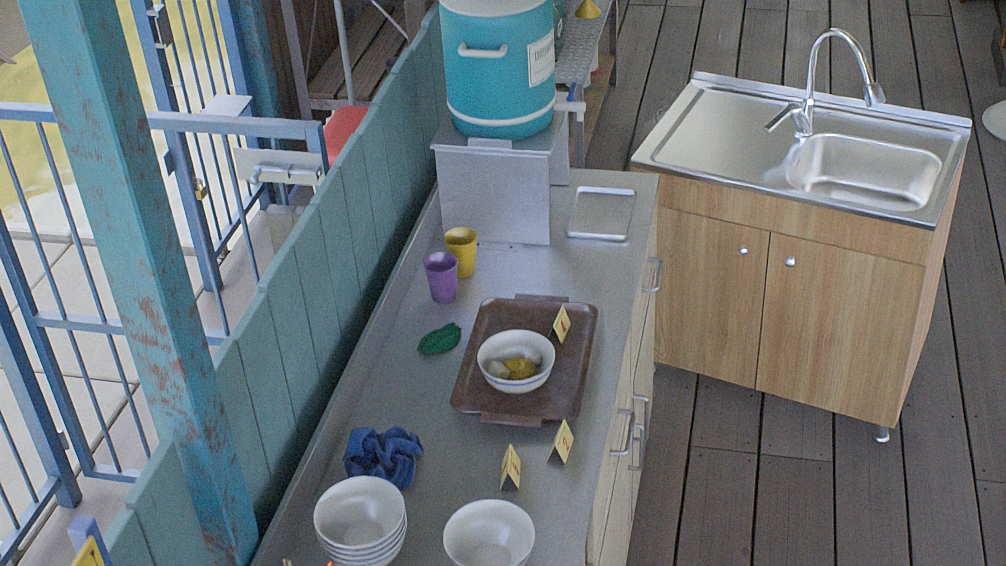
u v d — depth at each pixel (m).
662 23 5.619
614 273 2.622
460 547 1.995
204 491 1.797
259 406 2.014
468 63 2.507
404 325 2.521
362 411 2.313
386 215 2.622
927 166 3.088
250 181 2.462
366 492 2.033
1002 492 3.155
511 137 2.601
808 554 3.028
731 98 3.371
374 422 2.285
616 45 5.029
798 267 3.064
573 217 2.804
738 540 3.079
